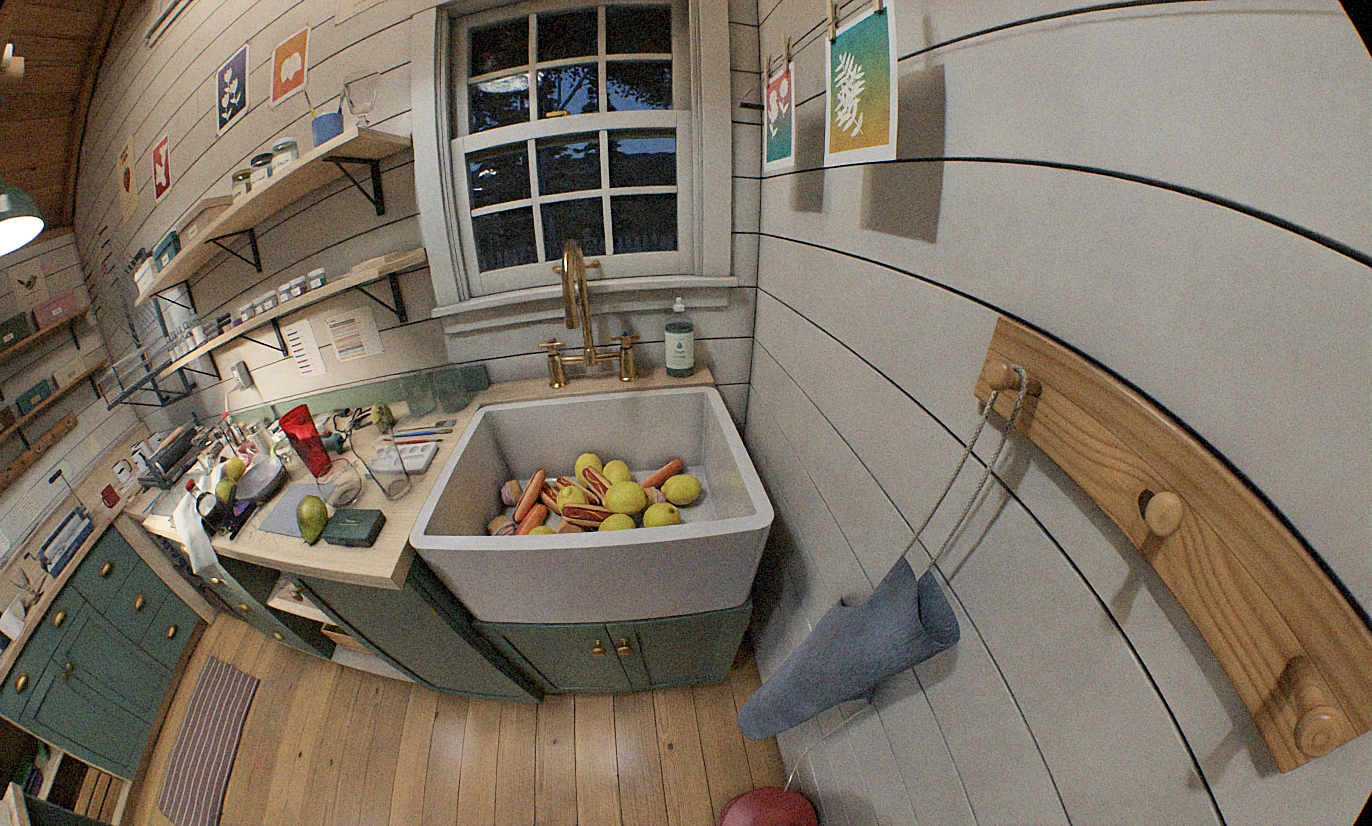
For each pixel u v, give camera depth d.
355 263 0.642
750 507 0.554
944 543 0.255
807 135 0.462
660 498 0.807
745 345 0.941
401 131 0.494
